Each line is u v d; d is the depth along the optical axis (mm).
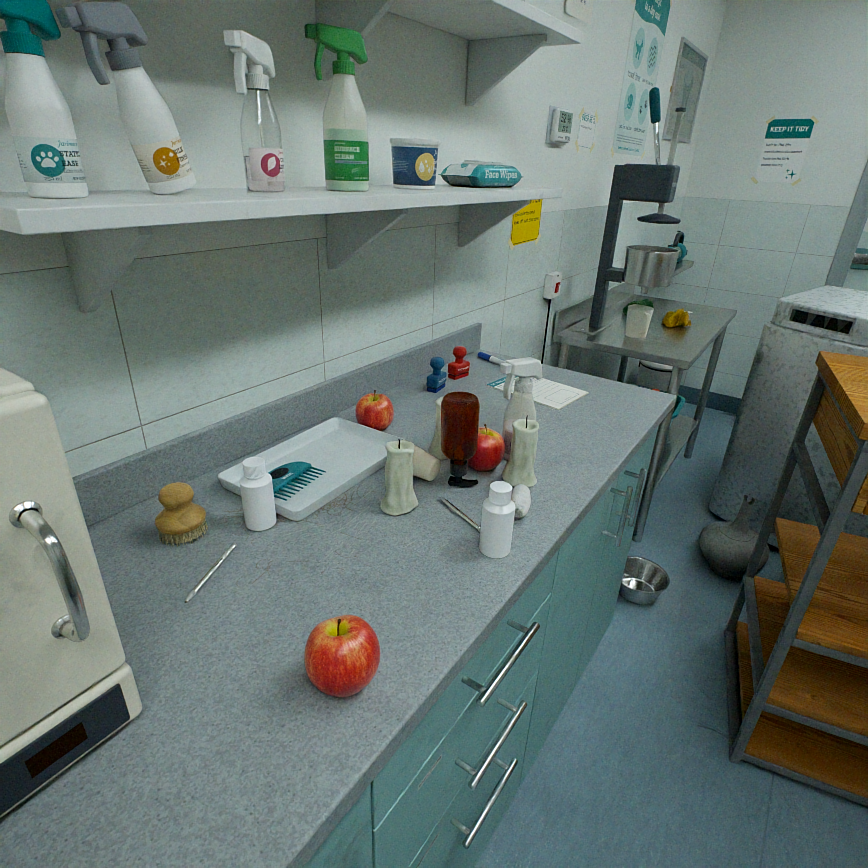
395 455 844
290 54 903
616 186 2010
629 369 3372
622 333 2203
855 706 1326
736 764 1452
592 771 1422
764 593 1671
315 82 958
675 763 1449
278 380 1079
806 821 1331
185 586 725
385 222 982
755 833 1302
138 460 867
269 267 987
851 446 1172
